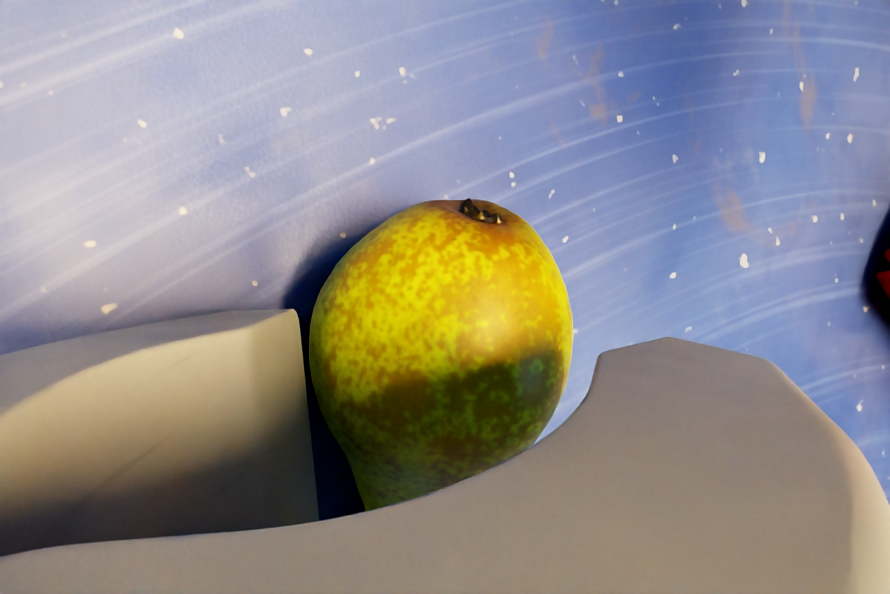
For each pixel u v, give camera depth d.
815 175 0.260
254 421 0.097
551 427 0.197
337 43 0.157
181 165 0.141
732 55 0.231
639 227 0.212
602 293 0.205
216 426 0.090
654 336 0.218
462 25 0.175
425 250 0.118
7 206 0.126
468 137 0.177
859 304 0.280
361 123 0.161
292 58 0.152
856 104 0.271
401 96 0.167
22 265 0.127
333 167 0.158
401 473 0.128
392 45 0.165
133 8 0.135
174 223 0.141
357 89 0.160
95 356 0.075
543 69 0.189
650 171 0.213
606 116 0.203
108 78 0.133
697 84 0.223
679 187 0.221
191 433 0.086
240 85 0.146
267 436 0.102
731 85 0.232
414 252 0.118
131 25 0.135
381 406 0.117
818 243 0.263
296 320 0.119
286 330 0.113
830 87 0.262
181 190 0.141
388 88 0.165
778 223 0.249
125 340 0.084
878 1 0.273
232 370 0.092
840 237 0.271
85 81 0.131
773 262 0.249
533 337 0.118
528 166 0.188
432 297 0.115
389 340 0.115
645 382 0.068
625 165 0.208
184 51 0.140
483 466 0.124
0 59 0.125
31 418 0.062
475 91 0.178
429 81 0.170
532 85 0.188
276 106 0.151
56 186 0.129
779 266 0.251
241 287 0.148
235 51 0.145
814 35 0.254
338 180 0.159
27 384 0.066
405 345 0.114
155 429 0.080
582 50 0.196
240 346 0.093
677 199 0.221
